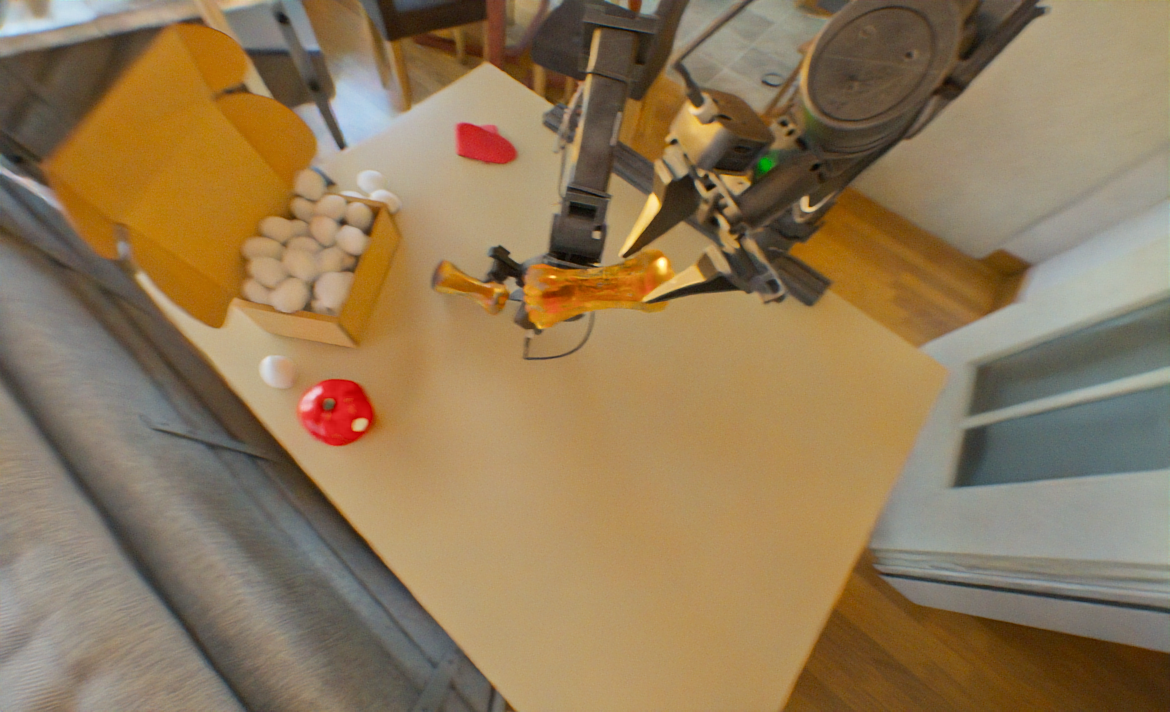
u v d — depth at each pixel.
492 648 0.544
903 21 0.190
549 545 0.597
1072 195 1.460
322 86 1.321
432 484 0.621
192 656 0.499
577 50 1.463
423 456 0.636
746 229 0.303
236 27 1.108
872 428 0.696
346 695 0.578
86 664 0.449
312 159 0.697
